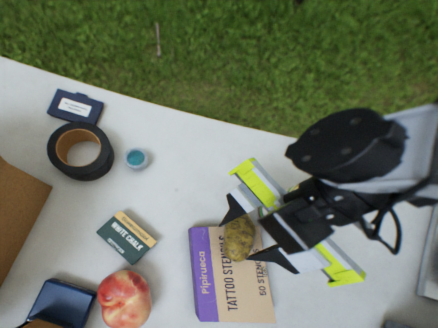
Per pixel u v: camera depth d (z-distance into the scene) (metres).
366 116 0.216
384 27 1.330
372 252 0.462
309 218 0.226
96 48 1.378
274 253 0.338
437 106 0.213
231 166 0.501
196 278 0.420
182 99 1.324
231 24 1.388
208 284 0.417
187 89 1.329
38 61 1.393
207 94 1.312
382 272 0.456
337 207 0.275
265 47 1.351
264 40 1.362
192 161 0.506
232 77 1.312
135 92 1.319
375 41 1.331
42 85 0.550
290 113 1.280
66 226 0.491
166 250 0.475
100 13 1.408
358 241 0.466
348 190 0.265
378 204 0.262
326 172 0.225
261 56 1.347
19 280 0.475
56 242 0.486
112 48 1.378
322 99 1.284
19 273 0.478
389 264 0.458
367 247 0.464
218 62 1.353
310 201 0.278
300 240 0.223
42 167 0.516
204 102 1.316
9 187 0.386
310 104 1.288
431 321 0.441
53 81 0.551
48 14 1.435
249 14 1.372
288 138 0.507
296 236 0.224
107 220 0.490
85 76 1.365
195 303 0.441
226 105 1.307
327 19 1.347
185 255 0.471
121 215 0.460
